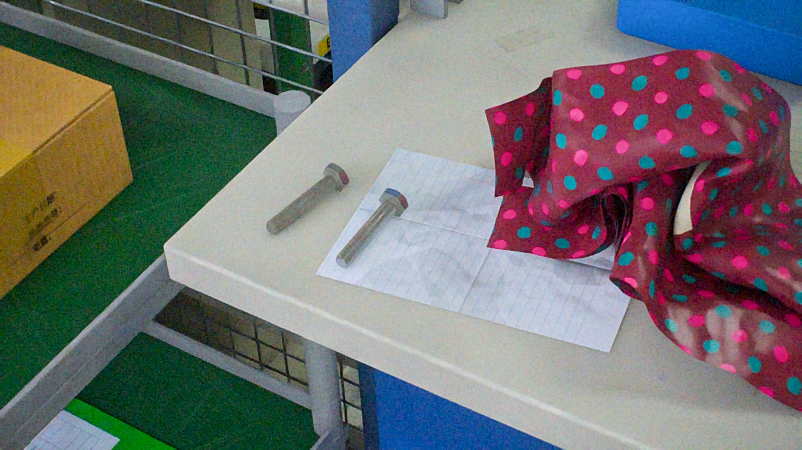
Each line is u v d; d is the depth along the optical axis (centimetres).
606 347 72.0
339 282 76.7
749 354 68.5
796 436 67.0
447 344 72.7
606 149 71.1
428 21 97.0
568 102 72.7
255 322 131.1
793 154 84.1
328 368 112.7
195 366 125.7
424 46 94.6
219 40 146.3
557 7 97.9
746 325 69.5
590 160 71.5
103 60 105.3
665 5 91.3
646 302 67.9
